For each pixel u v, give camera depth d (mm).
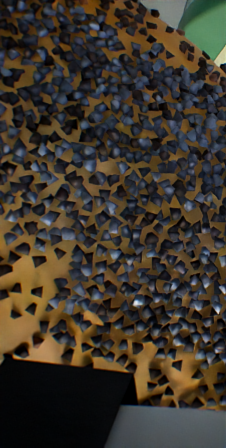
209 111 93
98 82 87
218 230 89
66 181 83
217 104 97
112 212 84
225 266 90
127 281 85
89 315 85
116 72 88
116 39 91
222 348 90
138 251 85
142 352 88
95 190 84
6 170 80
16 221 82
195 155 90
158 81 92
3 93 81
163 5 529
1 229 82
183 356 89
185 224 87
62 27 87
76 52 86
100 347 86
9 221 82
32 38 84
